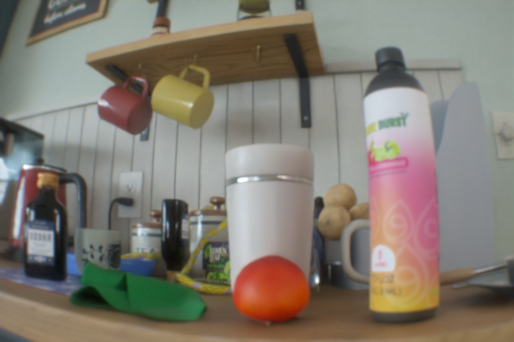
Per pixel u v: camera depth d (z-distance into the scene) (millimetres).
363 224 410
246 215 347
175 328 240
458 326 199
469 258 537
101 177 971
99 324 242
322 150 844
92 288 302
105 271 401
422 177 255
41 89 1125
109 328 239
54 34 1160
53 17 1173
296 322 274
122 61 795
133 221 920
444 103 704
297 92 885
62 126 1047
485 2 821
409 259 244
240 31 699
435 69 812
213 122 921
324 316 296
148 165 941
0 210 870
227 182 375
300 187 354
